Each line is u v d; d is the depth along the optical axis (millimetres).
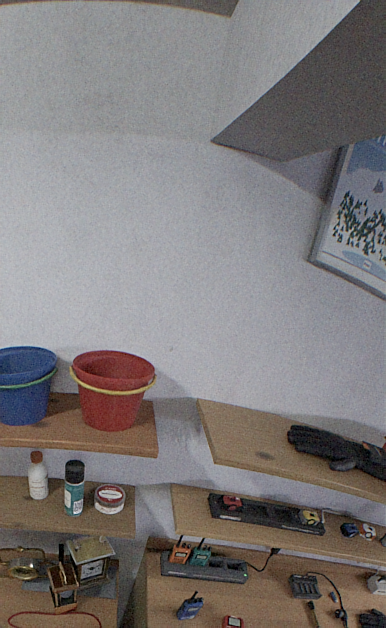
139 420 708
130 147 259
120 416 637
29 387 588
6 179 321
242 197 313
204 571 1159
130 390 572
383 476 618
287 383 658
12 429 669
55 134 239
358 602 1189
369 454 638
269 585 1207
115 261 480
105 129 228
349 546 918
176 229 403
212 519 927
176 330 600
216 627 1105
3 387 568
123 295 544
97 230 423
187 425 817
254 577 1222
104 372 665
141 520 1164
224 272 466
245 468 623
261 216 338
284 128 121
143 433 680
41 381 576
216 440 638
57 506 960
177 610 1133
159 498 1064
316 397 669
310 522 915
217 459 615
